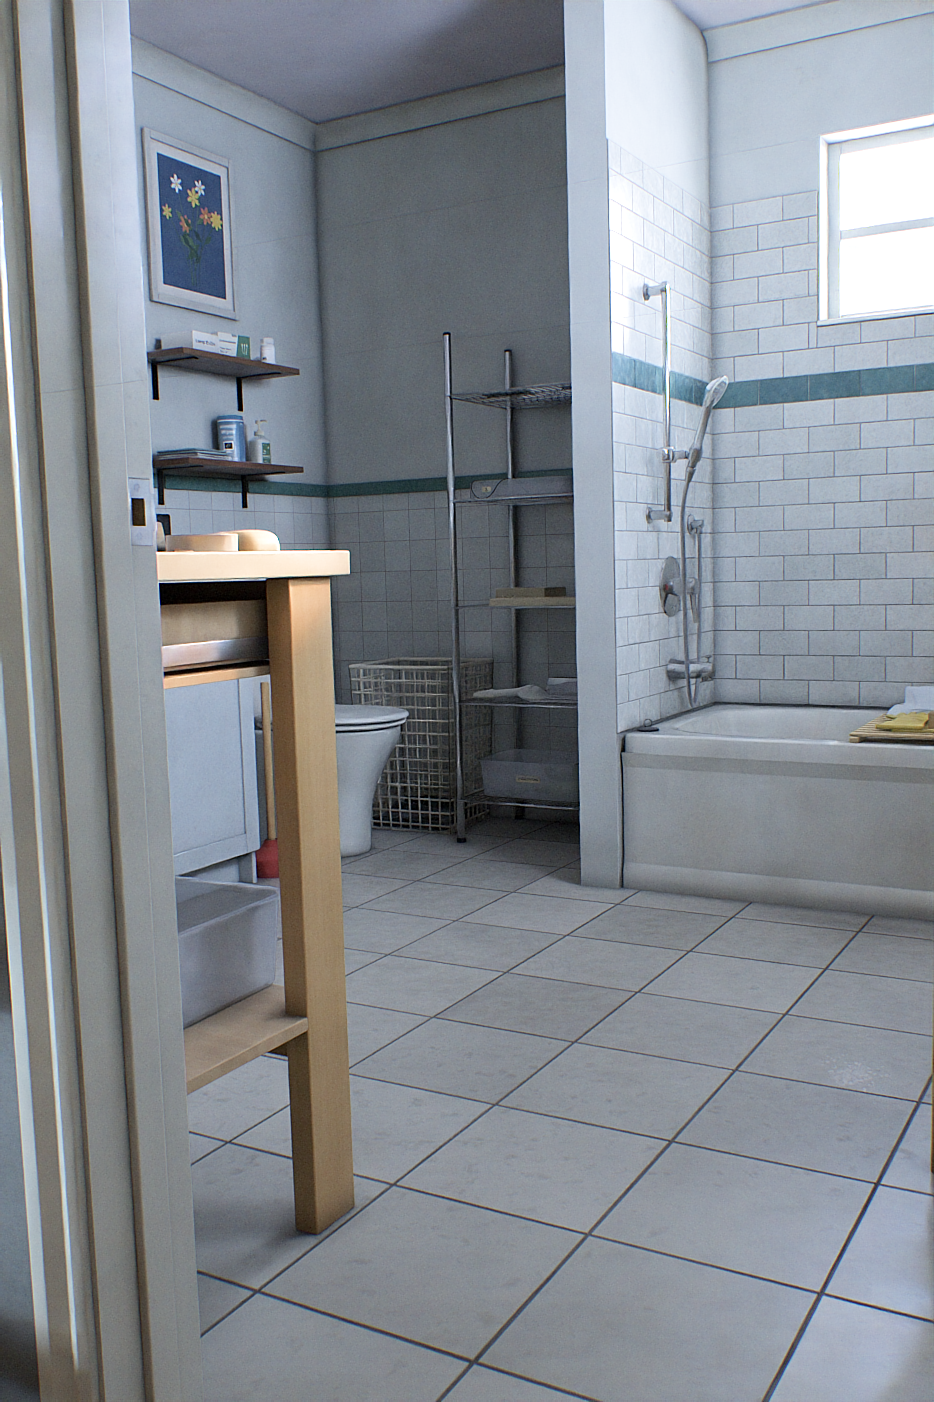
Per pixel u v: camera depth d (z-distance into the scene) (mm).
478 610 4448
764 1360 1399
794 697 3924
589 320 3299
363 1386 1374
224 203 4158
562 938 3008
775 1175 1820
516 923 3140
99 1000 1079
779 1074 2176
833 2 3596
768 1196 1760
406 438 4517
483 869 3708
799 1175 1817
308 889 1649
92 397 1040
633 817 3421
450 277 4361
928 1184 1780
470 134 4266
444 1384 1374
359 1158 1909
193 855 3369
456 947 2956
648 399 3501
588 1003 2555
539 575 4316
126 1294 1117
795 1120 1996
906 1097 2068
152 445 3919
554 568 4286
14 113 982
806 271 3767
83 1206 1078
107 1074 1090
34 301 998
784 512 3877
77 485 1042
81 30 1015
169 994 1154
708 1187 1791
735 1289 1538
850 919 3091
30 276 997
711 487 3969
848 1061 2223
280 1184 1835
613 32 3243
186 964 2884
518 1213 1734
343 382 4623
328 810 1682
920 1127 1958
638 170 3394
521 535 4333
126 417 1086
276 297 4417
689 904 3268
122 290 1078
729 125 3838
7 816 1053
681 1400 1336
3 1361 1161
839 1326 1457
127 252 1081
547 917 3185
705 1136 1950
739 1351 1416
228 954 2951
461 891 3464
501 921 3161
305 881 1643
